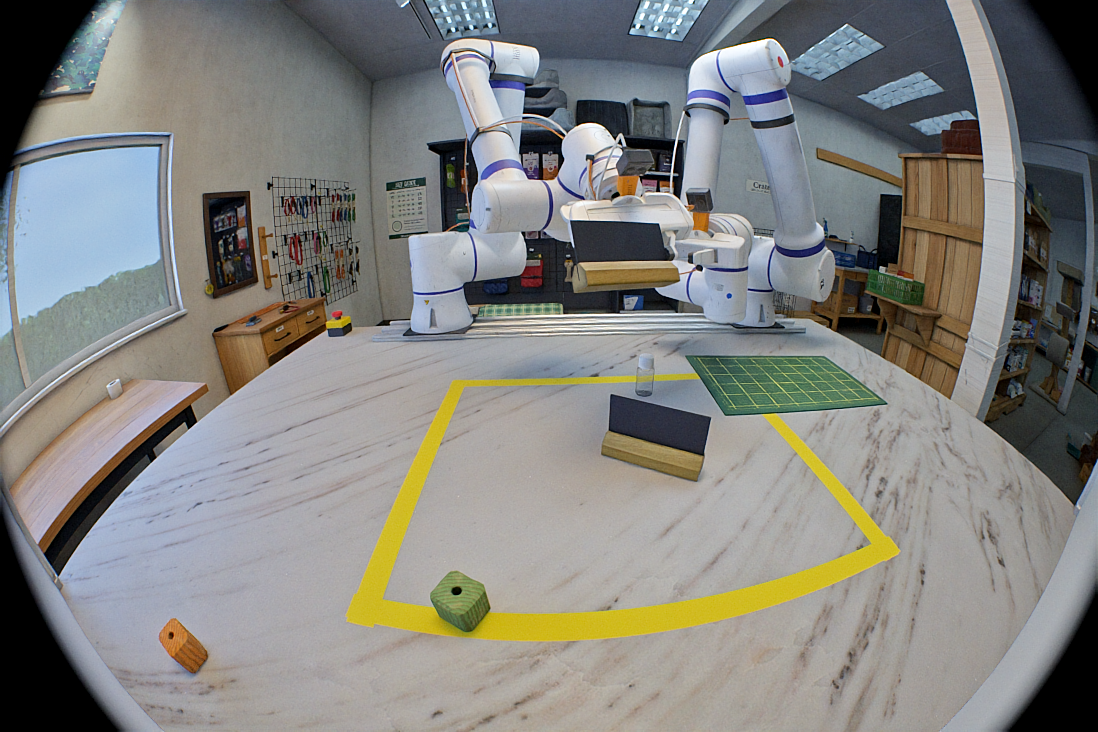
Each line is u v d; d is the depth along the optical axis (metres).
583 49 2.999
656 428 0.502
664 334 1.081
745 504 0.420
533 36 2.723
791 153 0.684
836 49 2.097
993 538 0.205
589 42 2.852
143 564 0.188
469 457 0.536
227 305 1.660
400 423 0.621
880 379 0.735
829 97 3.044
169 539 0.253
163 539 0.247
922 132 2.798
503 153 0.627
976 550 0.209
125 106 0.446
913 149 3.376
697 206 0.600
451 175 3.420
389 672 0.213
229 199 1.533
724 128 3.501
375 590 0.298
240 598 0.231
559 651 0.254
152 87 0.575
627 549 0.371
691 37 2.567
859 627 0.210
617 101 3.399
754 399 0.680
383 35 2.282
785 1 1.426
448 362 0.892
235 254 1.683
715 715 0.175
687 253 0.593
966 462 0.373
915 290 1.859
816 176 3.676
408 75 3.148
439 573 0.334
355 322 3.496
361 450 0.536
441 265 0.992
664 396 0.715
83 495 0.248
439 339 1.057
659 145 3.396
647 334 1.082
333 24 1.853
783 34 2.114
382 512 0.412
